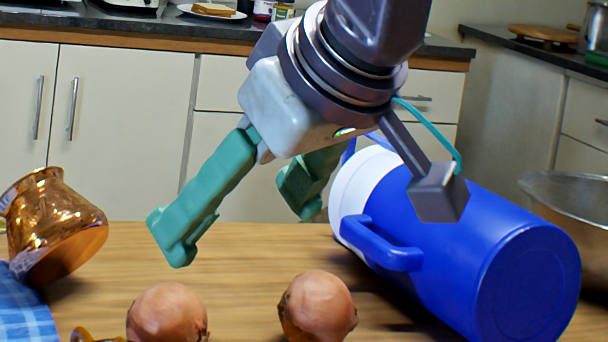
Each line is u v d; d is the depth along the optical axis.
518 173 3.324
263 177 2.911
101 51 2.697
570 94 3.137
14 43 2.618
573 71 3.115
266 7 3.004
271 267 1.150
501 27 3.716
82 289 1.024
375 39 0.497
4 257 1.077
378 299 1.101
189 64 2.783
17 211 0.983
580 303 1.171
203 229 0.576
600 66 3.032
